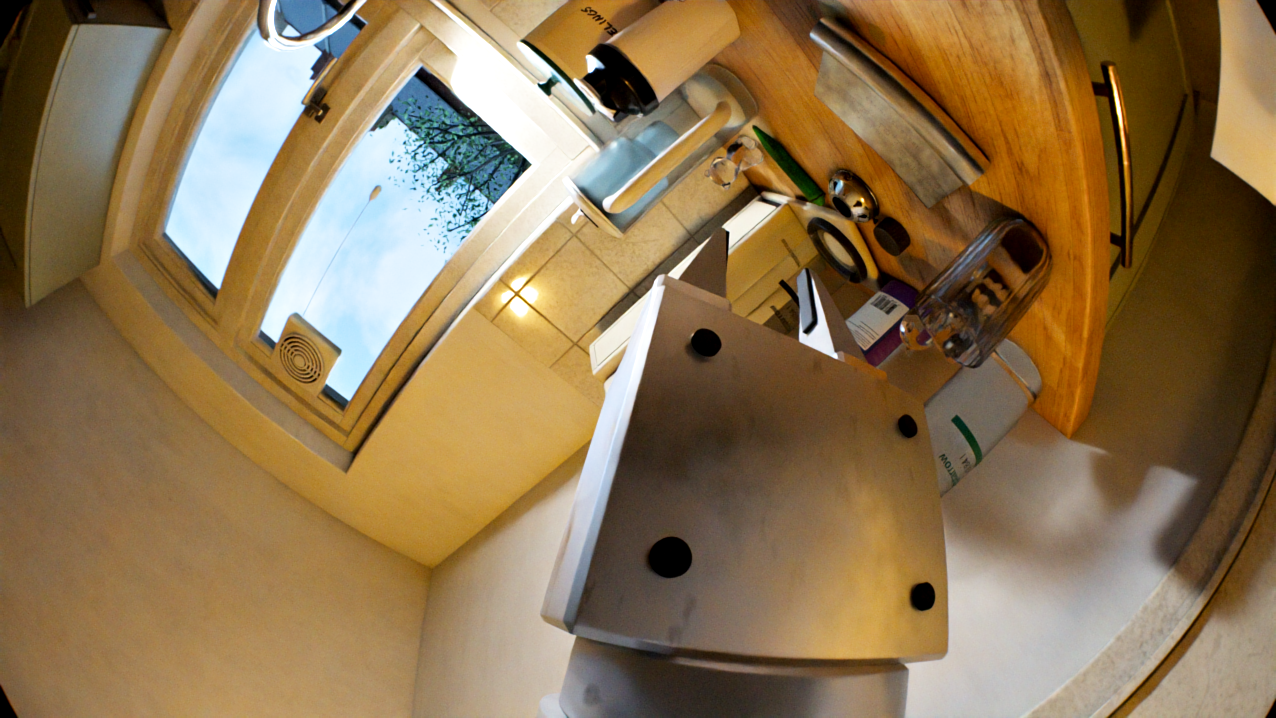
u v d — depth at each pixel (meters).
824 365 0.088
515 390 0.825
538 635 0.615
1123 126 0.092
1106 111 0.131
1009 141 0.149
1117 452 0.201
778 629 0.051
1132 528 0.155
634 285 0.748
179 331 0.577
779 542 0.060
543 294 0.726
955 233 0.272
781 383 0.080
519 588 0.742
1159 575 0.108
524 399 0.840
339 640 0.679
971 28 0.111
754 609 0.052
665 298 0.083
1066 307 0.185
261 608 0.558
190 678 0.281
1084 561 0.183
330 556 0.830
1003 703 0.165
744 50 0.325
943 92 0.170
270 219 0.591
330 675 0.588
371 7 0.452
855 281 0.521
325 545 0.839
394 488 0.906
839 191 0.372
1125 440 0.197
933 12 0.124
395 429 0.820
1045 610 0.190
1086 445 0.234
